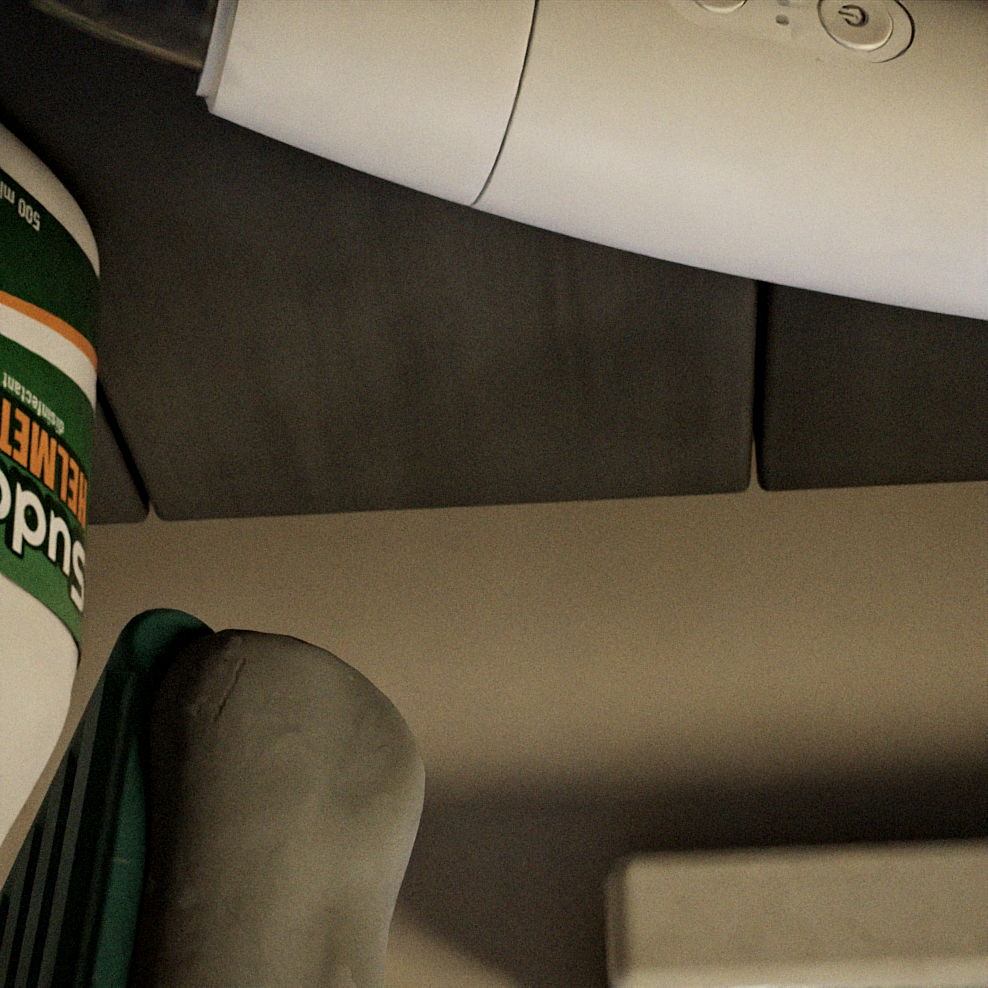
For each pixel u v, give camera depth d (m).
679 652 0.518
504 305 0.434
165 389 0.458
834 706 0.511
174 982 0.091
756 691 0.513
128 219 0.408
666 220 0.330
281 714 0.099
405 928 0.497
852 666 0.514
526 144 0.322
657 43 0.319
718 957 0.454
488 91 0.318
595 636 0.521
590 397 0.464
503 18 0.317
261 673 0.101
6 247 0.371
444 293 0.430
